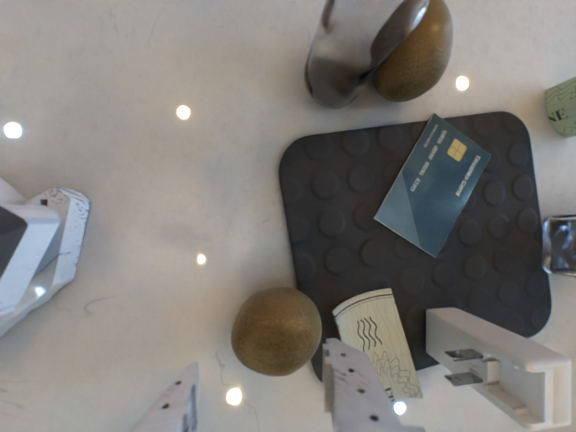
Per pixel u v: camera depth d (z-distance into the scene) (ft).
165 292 0.477
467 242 0.564
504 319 0.582
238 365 0.500
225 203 0.492
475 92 0.576
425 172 0.538
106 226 0.459
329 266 0.514
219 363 0.494
